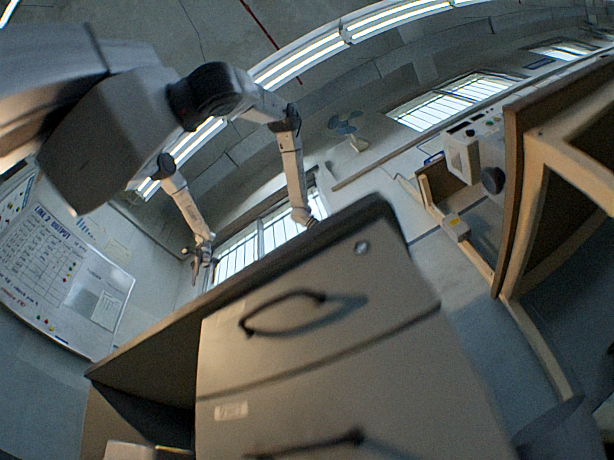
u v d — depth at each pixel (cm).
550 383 42.4
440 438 14.2
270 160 288.9
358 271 30.7
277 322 32.7
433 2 122.1
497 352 61.1
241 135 259.9
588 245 53.4
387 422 17.6
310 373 25.2
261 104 55.1
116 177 31.9
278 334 31.3
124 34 139.7
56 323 95.6
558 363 44.0
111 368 59.1
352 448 17.4
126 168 31.5
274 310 34.5
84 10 93.1
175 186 84.8
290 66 160.3
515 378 51.9
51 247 111.7
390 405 18.6
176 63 184.6
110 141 27.7
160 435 79.4
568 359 41.9
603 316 38.1
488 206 95.3
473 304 76.6
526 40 168.6
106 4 102.8
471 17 162.2
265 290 38.3
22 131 14.2
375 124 208.0
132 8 121.5
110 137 27.3
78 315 115.2
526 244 42.4
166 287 215.2
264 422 23.6
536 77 115.1
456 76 201.7
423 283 24.6
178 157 192.8
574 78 19.0
